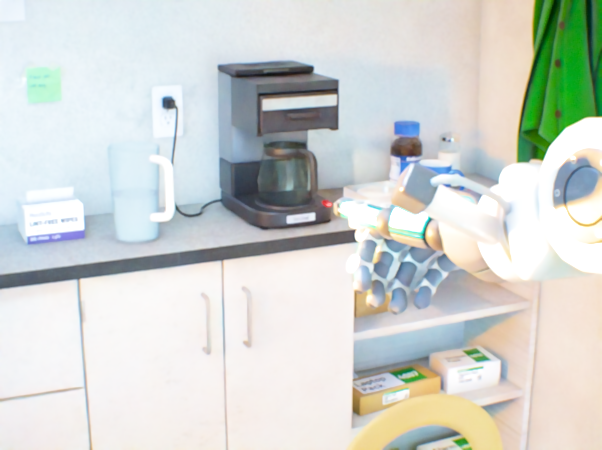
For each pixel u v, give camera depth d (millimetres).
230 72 2167
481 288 2549
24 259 1928
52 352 1944
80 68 2163
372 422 483
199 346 2075
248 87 2079
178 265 1988
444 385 2508
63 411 1982
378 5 2426
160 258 1969
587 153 359
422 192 371
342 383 2245
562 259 392
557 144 374
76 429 2003
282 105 2064
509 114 2495
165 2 2206
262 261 2089
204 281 2044
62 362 1957
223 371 2112
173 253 1978
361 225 488
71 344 1956
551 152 377
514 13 2426
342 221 2194
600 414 2277
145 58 2219
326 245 2117
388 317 2356
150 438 2078
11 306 1887
